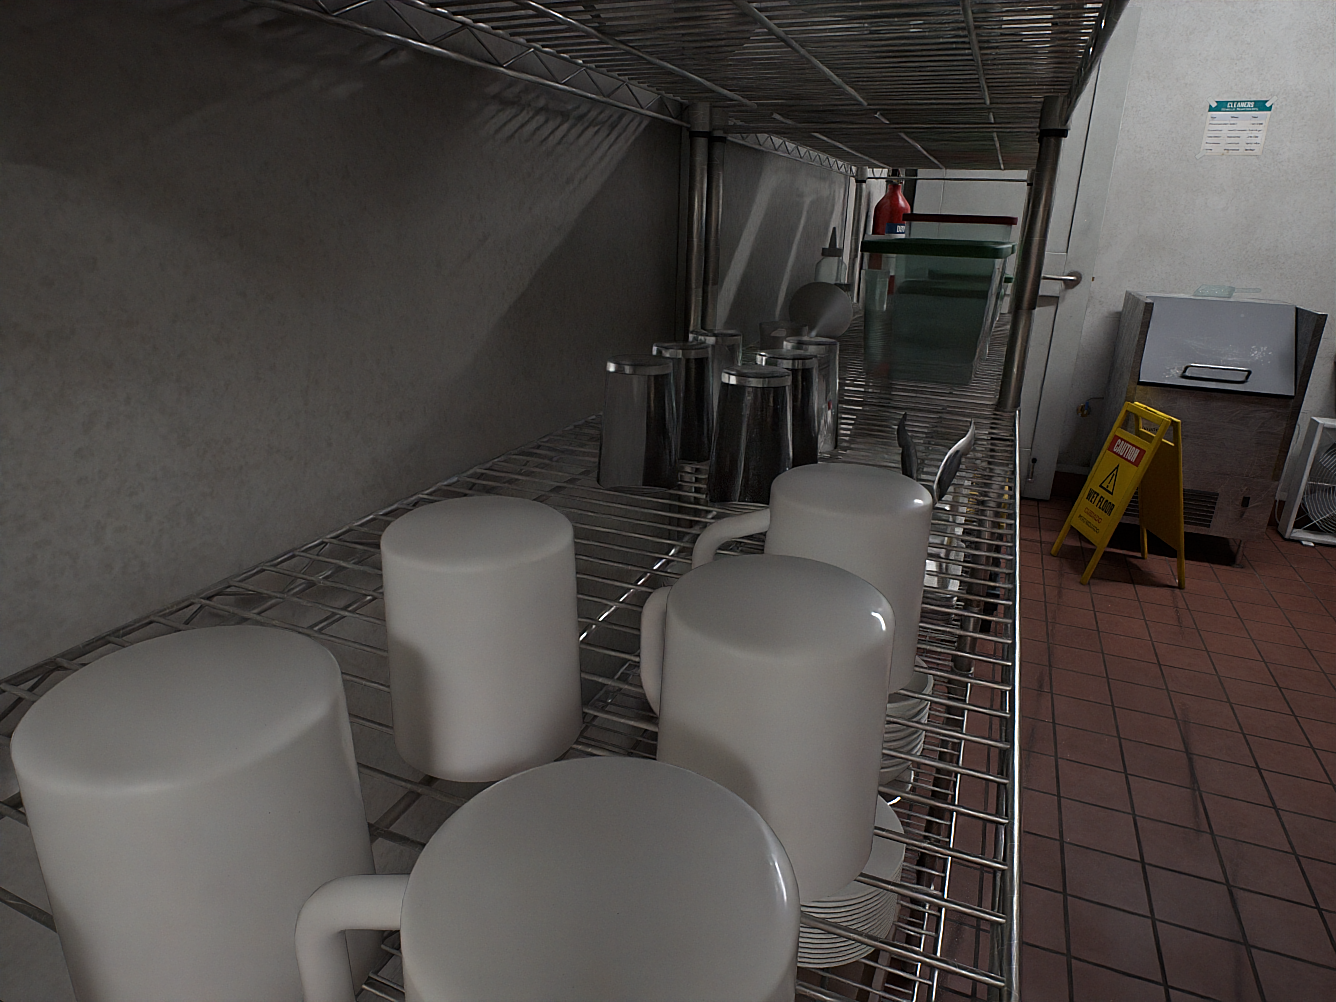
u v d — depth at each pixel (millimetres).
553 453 774
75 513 427
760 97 969
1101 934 1434
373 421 629
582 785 181
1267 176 3124
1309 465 3200
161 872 186
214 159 470
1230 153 3147
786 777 253
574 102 830
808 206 1815
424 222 648
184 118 449
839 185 2087
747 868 159
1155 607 2696
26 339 392
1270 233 3176
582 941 141
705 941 142
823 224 1983
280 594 477
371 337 613
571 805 174
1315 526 3415
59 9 381
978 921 1458
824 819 261
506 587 302
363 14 555
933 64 733
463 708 313
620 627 451
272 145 505
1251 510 2939
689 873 157
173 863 186
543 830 167
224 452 508
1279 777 1860
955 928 1442
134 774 180
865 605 269
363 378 612
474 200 703
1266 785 1832
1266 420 2835
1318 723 2070
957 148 1549
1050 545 3200
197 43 448
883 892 659
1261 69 3030
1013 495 690
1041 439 3620
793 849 262
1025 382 3578
